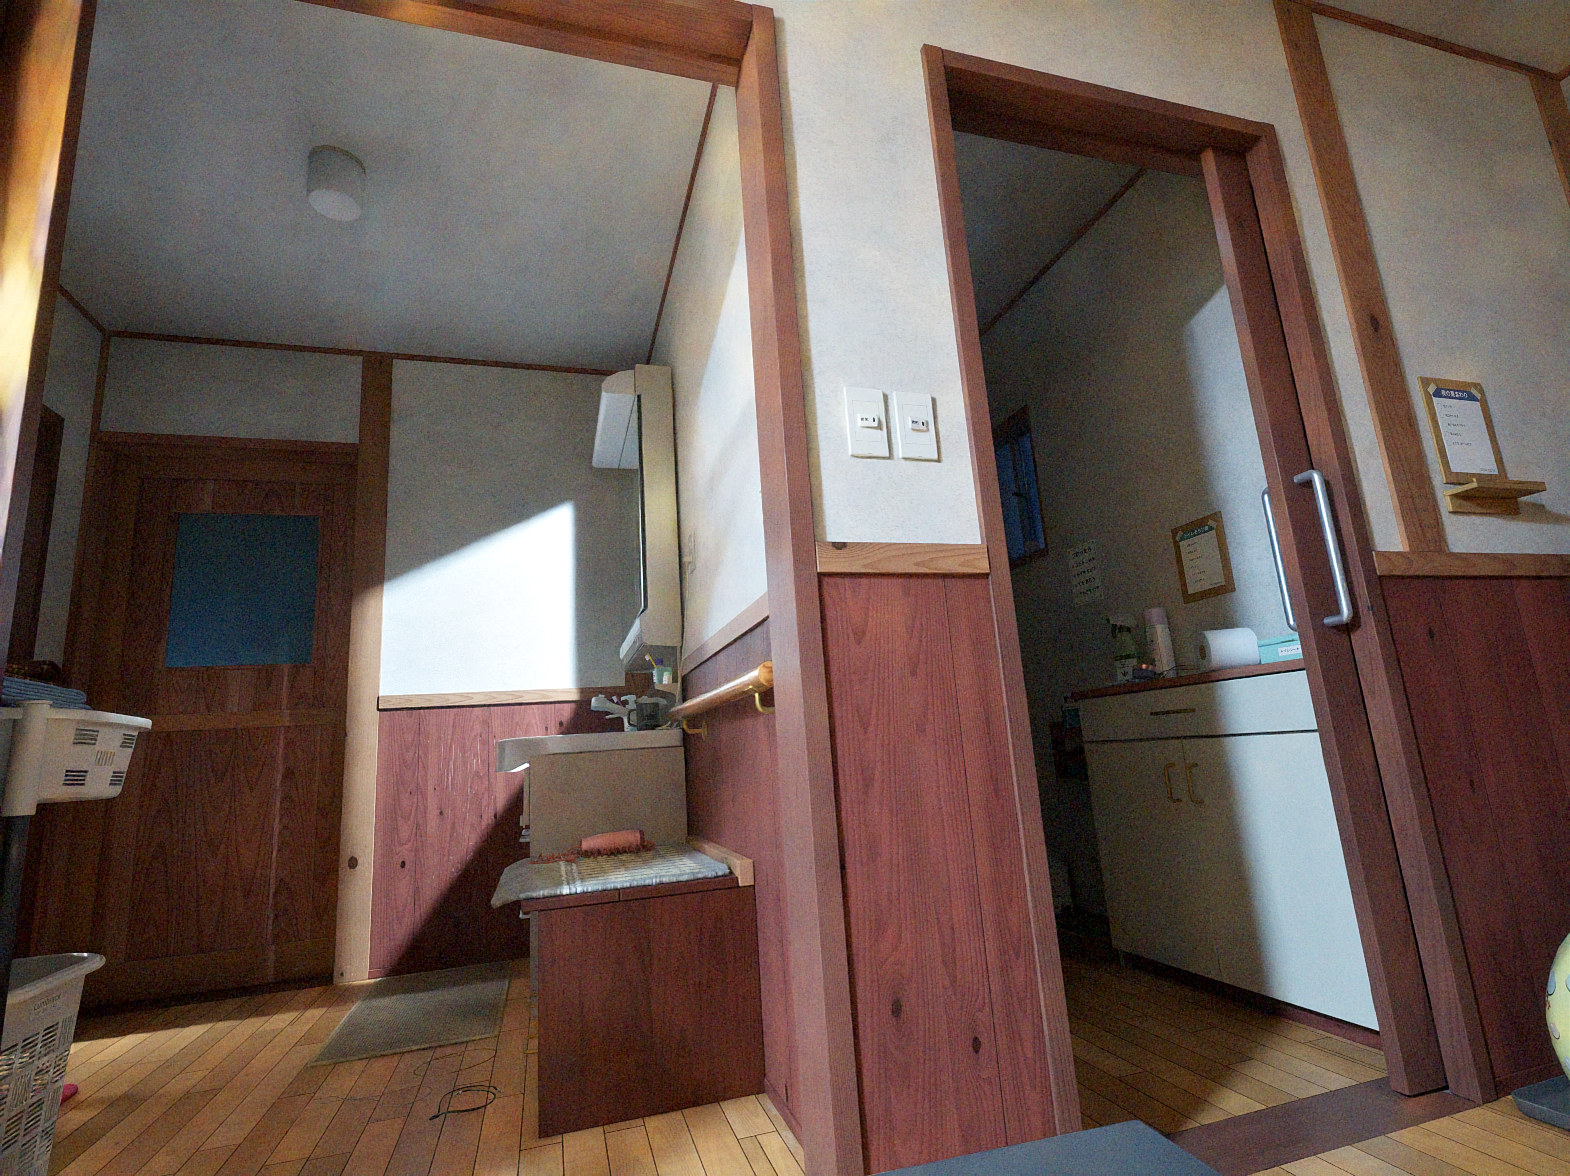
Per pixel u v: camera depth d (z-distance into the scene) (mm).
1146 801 2099
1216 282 2152
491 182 2287
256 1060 1953
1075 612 2734
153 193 2240
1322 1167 1170
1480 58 2062
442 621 3005
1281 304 1673
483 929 2814
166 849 2697
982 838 1163
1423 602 1552
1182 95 1683
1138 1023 1793
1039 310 2925
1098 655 2621
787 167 1333
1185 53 1717
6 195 1011
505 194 2338
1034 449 2959
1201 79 1713
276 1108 1651
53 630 2572
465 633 3020
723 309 1942
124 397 2850
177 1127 1591
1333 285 1694
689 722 2395
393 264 2620
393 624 2951
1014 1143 1079
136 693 2769
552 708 3047
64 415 2637
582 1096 1465
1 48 1047
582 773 2318
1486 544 1658
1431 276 1806
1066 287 2773
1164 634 2253
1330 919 1607
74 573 2680
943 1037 1082
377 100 1985
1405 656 1505
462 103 2011
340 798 2875
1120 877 2196
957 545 1249
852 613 1180
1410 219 1830
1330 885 1606
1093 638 2645
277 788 2832
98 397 2815
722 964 1589
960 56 1492
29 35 1061
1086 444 2674
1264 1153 1218
